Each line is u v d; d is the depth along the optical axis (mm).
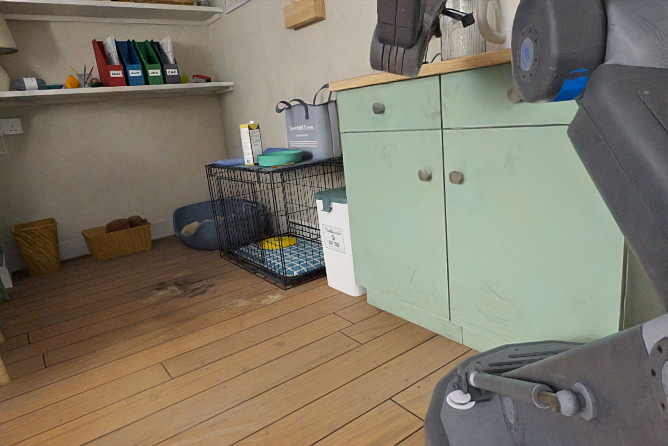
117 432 1161
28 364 1563
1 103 2563
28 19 2583
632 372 348
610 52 466
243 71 2924
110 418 1221
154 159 3119
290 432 1098
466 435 685
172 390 1323
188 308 1908
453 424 711
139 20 2925
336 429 1092
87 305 2055
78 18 2726
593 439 417
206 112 3290
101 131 2901
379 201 1495
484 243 1187
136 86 2717
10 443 1160
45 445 1139
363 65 1991
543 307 1088
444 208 1273
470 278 1252
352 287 1848
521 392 509
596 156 436
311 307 1797
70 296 2194
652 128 378
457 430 697
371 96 1412
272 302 1883
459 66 1100
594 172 442
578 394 421
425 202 1326
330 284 1980
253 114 2945
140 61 2828
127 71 2696
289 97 2543
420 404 1153
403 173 1373
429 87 1218
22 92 2392
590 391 411
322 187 2476
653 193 361
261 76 2748
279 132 2723
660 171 356
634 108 395
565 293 1033
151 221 3164
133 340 1665
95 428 1185
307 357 1429
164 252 2810
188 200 3300
